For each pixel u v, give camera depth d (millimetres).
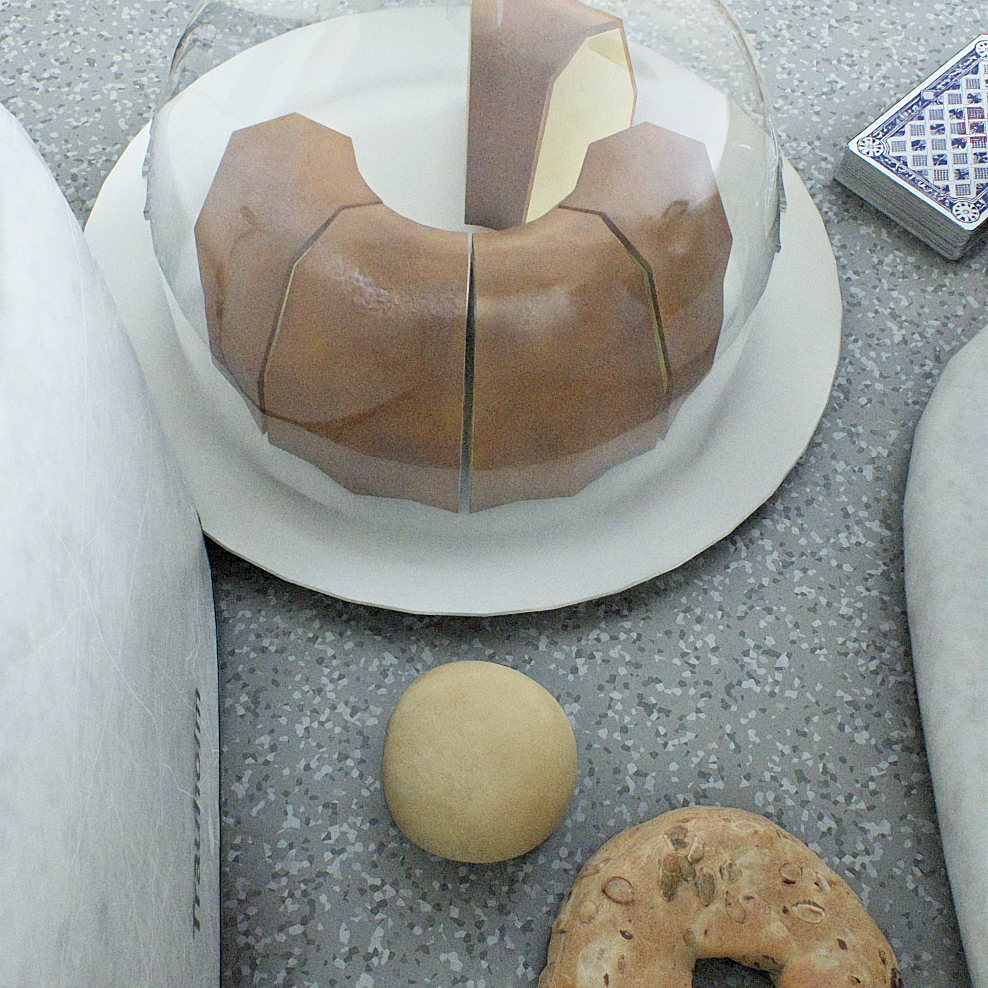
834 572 417
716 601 409
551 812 341
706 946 340
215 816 344
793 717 392
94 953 213
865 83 524
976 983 343
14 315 220
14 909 183
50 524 215
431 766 333
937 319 468
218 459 419
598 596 392
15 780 190
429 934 357
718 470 425
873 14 543
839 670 400
